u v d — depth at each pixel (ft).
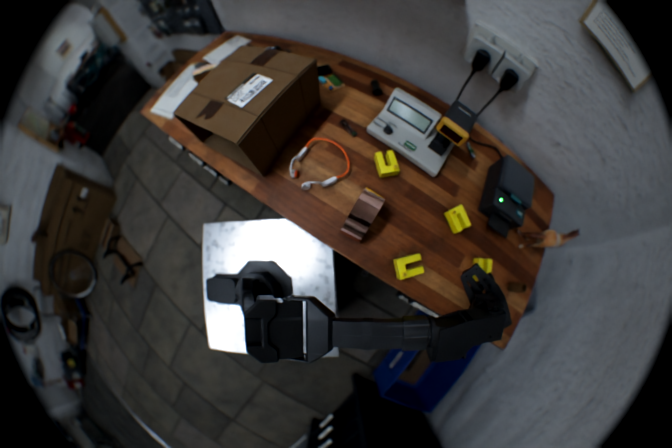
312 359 0.852
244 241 2.260
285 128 1.647
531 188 1.421
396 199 1.751
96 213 4.018
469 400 2.400
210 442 3.189
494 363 2.575
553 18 0.410
